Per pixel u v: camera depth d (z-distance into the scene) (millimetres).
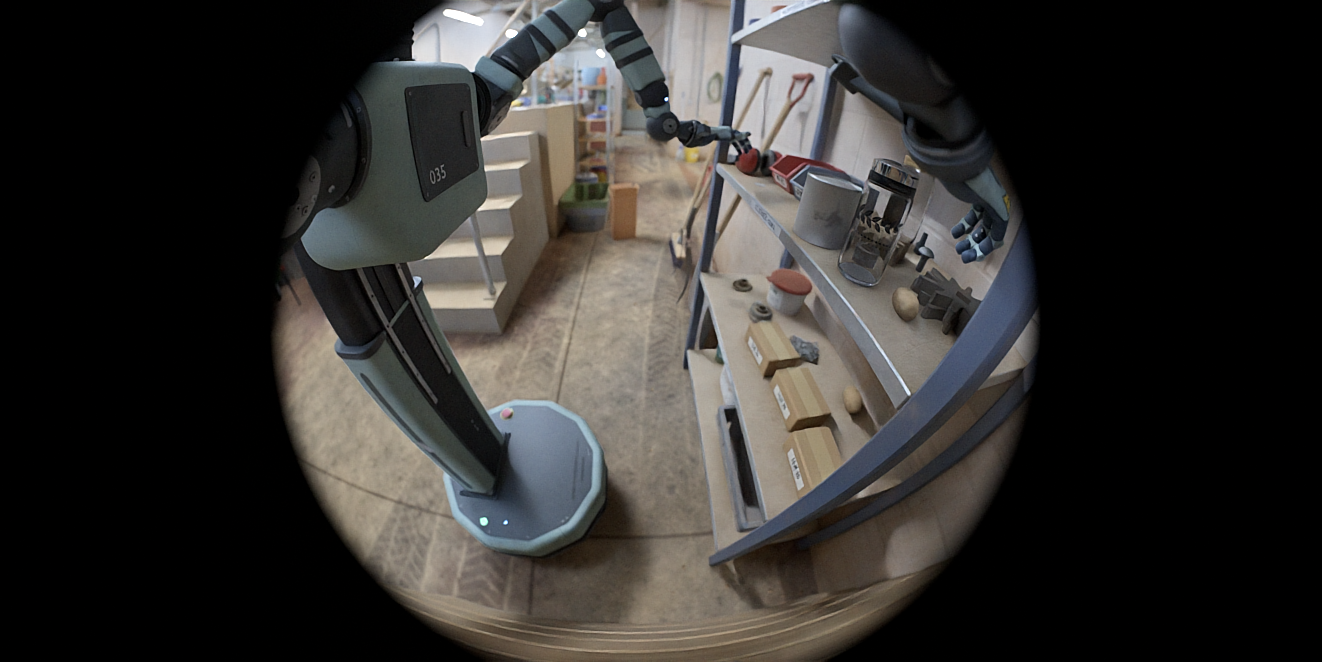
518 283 1829
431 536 747
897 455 216
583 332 1627
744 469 946
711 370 1288
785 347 739
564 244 2411
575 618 636
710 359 1337
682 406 1303
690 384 1399
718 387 1219
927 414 186
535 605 649
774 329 791
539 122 1863
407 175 212
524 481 772
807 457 508
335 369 1217
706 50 4160
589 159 3147
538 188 2085
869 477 249
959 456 339
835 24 293
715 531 784
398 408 424
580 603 678
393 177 197
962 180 110
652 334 1646
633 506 958
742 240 1693
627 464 1083
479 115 355
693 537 878
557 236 2511
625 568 786
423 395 475
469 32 5056
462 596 611
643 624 602
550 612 639
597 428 1195
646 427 1214
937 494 396
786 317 935
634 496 987
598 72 2439
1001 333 121
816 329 897
